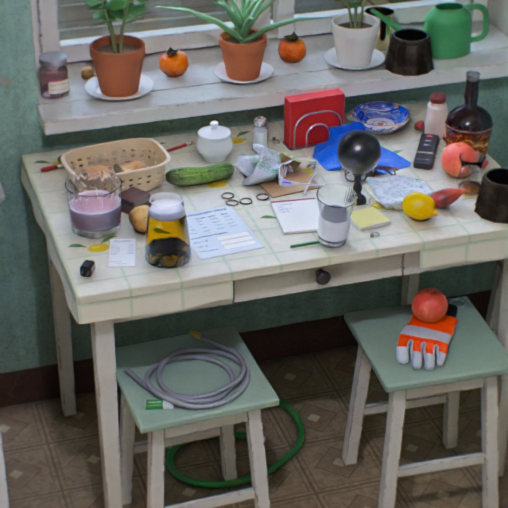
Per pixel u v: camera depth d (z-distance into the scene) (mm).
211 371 3267
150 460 3181
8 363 3827
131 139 3442
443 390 3319
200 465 3675
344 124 3687
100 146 3418
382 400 3922
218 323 3972
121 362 3298
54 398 3927
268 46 3827
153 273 3038
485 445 3418
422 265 3182
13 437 3774
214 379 3240
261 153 3369
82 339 3861
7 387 3862
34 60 3439
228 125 3684
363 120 3680
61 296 3669
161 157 3396
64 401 3828
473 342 3373
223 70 3654
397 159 3509
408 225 3223
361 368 3511
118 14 3445
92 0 3493
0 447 2944
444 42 3728
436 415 3863
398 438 3336
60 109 3472
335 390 3962
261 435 3248
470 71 3415
